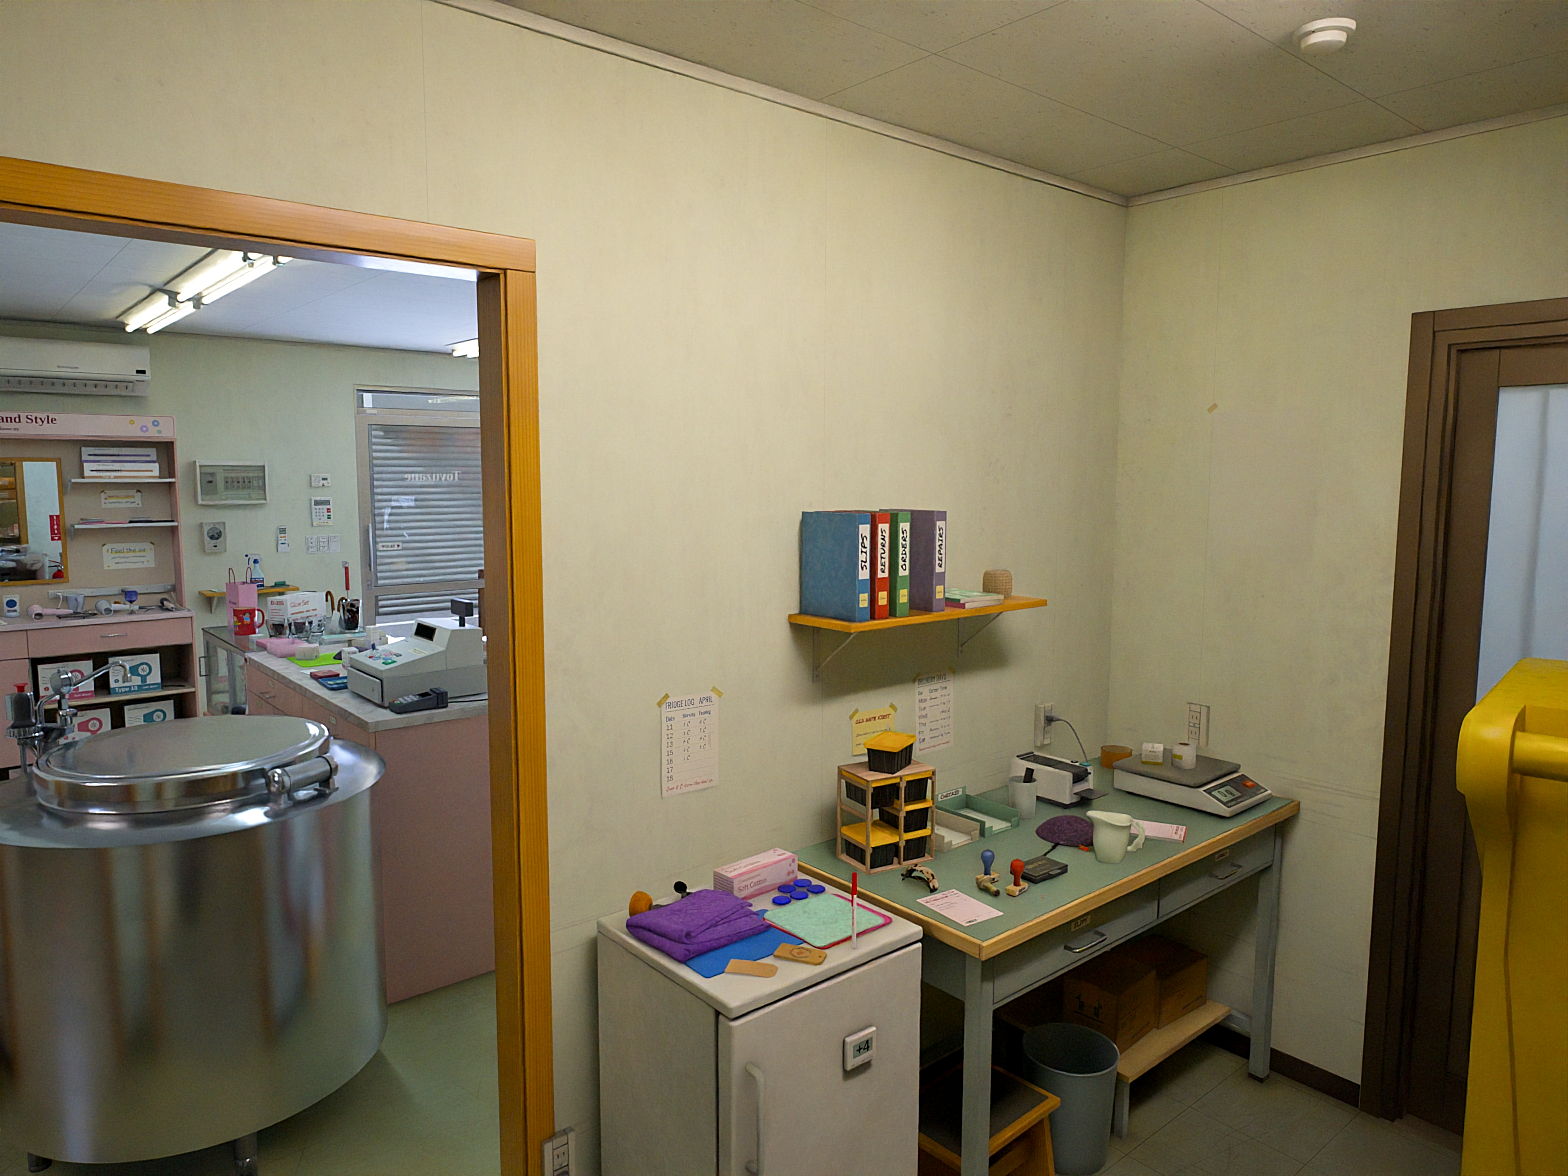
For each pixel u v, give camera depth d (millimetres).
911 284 2552
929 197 2567
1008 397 2831
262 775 2483
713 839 2295
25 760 2768
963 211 2651
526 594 1943
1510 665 2505
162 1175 2492
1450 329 2481
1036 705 3021
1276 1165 2542
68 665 5789
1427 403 2528
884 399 2524
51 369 5743
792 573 2380
